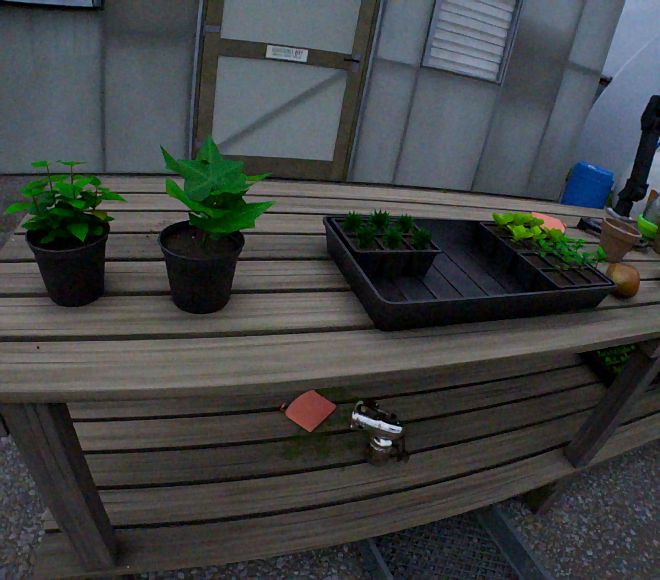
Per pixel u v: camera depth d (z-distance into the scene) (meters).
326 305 0.670
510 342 0.663
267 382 0.512
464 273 0.836
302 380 0.527
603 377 1.463
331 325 0.629
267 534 0.822
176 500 0.846
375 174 3.657
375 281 0.752
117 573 0.690
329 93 3.182
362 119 3.358
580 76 3.675
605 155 5.129
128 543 0.737
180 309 0.598
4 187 2.563
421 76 3.289
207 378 0.497
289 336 0.591
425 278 0.791
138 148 2.966
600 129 5.233
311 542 0.822
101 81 2.633
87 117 2.728
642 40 5.168
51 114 2.630
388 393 1.251
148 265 0.679
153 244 0.738
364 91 3.230
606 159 5.113
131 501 0.818
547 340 0.684
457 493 0.979
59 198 0.499
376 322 0.634
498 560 1.060
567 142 4.054
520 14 3.187
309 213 0.971
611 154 5.041
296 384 0.528
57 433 0.473
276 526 0.842
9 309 0.521
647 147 1.322
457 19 3.143
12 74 2.405
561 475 1.054
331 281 0.732
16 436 0.455
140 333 0.541
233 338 0.567
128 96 2.748
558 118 3.867
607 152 5.100
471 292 0.776
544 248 0.800
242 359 0.536
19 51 2.349
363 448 1.064
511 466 1.068
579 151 5.540
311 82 3.098
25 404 0.435
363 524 0.878
